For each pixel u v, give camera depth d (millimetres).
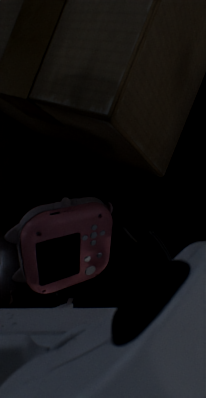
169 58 193
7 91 192
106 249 253
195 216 271
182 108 262
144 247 289
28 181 383
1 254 383
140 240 260
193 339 60
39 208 213
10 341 116
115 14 160
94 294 307
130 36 153
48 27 184
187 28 203
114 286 297
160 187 293
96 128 184
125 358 57
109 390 54
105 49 159
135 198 304
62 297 303
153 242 286
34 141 392
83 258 243
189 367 58
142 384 55
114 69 153
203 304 63
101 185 327
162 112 218
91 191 332
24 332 147
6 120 428
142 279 284
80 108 160
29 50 189
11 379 81
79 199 231
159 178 295
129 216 252
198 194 273
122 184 315
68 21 177
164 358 58
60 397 55
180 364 58
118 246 303
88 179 337
